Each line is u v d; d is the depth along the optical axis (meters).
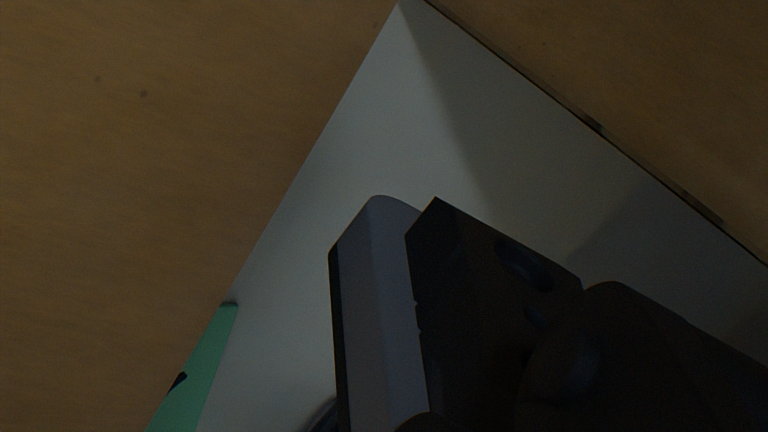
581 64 0.278
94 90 0.117
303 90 0.126
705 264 0.438
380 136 0.356
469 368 0.112
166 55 0.118
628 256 0.420
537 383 0.089
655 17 0.268
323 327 0.380
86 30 0.114
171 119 0.121
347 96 0.346
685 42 0.261
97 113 0.118
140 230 0.126
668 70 0.262
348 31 0.125
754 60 0.248
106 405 0.134
